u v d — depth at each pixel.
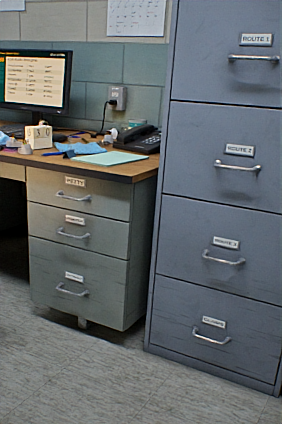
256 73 1.153
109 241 1.489
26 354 1.576
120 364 1.547
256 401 1.403
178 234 1.409
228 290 1.386
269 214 1.250
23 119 2.458
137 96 2.091
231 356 1.455
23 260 2.337
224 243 1.342
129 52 2.043
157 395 1.407
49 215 1.581
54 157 1.548
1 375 1.463
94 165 1.451
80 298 1.633
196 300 1.453
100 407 1.346
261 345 1.390
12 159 1.546
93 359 1.567
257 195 1.250
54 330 1.728
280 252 1.269
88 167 1.417
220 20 1.155
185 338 1.521
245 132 1.213
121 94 2.082
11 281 2.104
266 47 1.123
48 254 1.642
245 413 1.350
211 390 1.442
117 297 1.547
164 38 1.947
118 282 1.524
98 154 1.602
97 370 1.511
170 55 1.247
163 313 1.533
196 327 1.482
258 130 1.195
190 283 1.445
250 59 1.107
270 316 1.345
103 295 1.575
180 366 1.553
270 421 1.324
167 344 1.566
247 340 1.408
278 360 1.377
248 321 1.386
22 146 1.569
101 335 1.711
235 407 1.373
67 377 1.469
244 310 1.380
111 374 1.494
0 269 2.221
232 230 1.318
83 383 1.445
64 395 1.388
